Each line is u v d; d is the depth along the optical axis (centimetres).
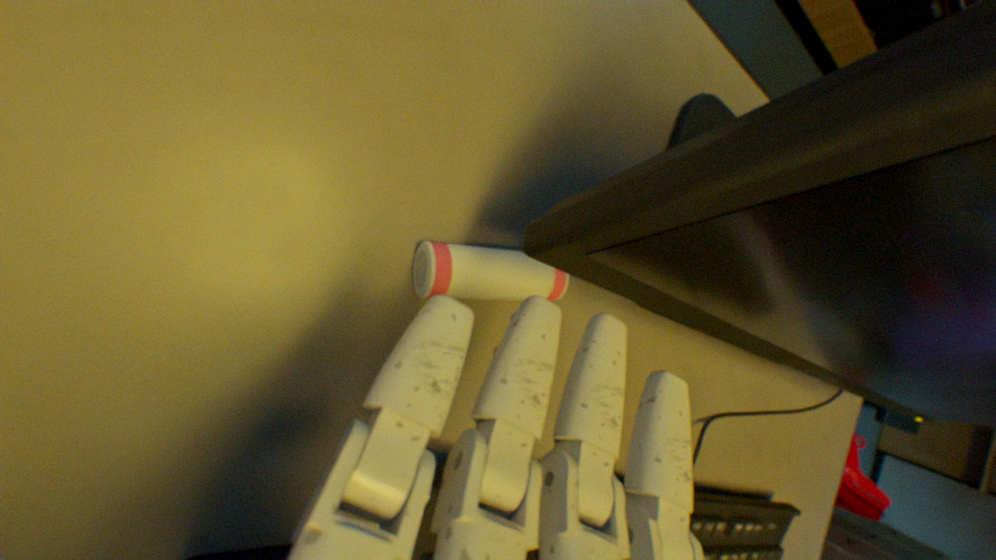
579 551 6.2
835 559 235.3
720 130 8.5
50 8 12.0
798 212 8.0
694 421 32.9
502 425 6.8
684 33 26.5
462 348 6.8
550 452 7.8
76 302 13.1
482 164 20.0
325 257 16.8
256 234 15.4
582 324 25.0
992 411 27.4
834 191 7.2
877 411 242.3
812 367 23.1
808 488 47.4
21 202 12.2
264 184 15.3
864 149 6.2
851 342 16.5
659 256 11.2
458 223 19.7
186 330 14.6
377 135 17.3
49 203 12.5
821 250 9.4
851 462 314.2
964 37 5.2
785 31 209.9
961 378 19.5
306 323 16.7
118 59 12.9
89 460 13.7
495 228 20.9
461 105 19.1
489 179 20.3
